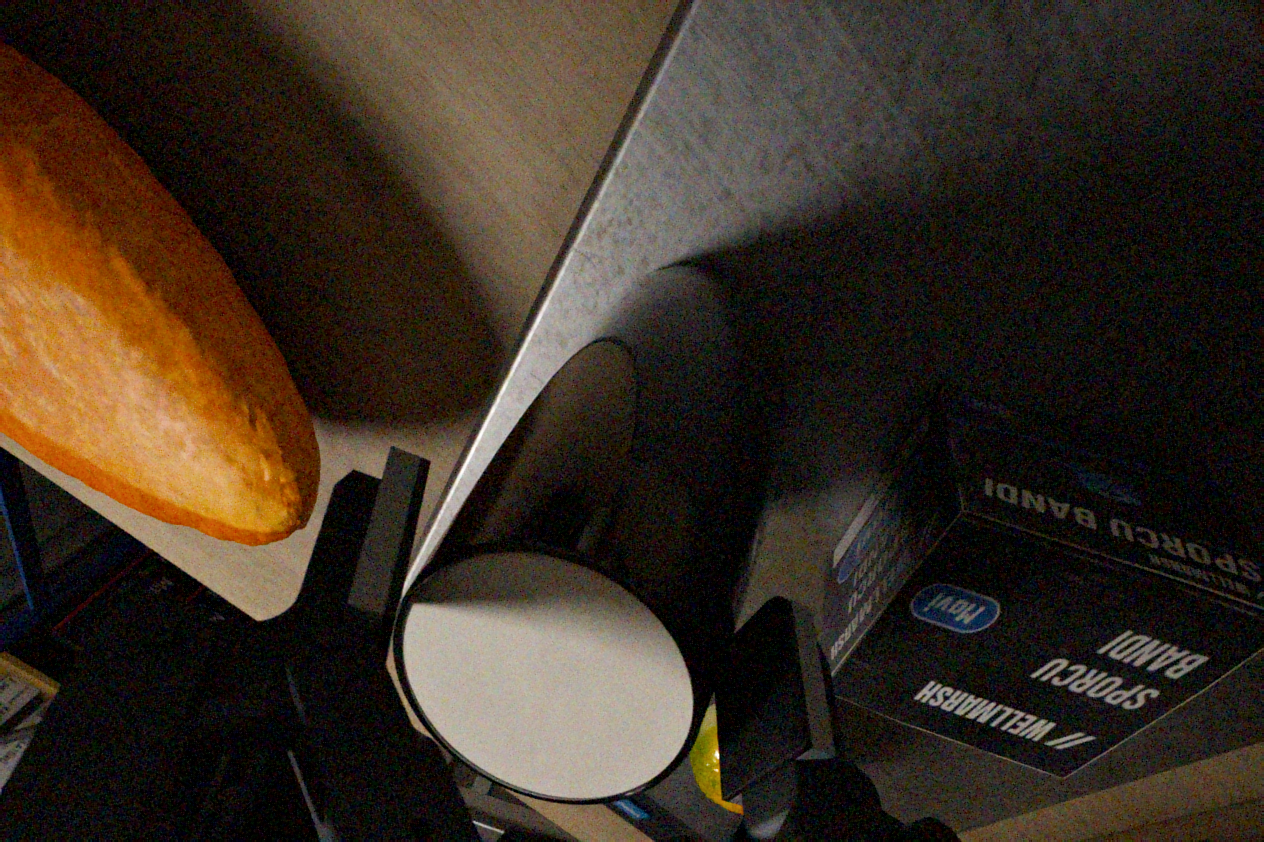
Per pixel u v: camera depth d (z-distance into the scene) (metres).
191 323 0.198
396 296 0.243
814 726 0.100
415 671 0.122
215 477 0.227
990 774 0.258
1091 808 0.323
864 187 0.142
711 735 0.244
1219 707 0.206
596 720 0.116
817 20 0.126
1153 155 0.126
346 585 0.084
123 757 0.061
